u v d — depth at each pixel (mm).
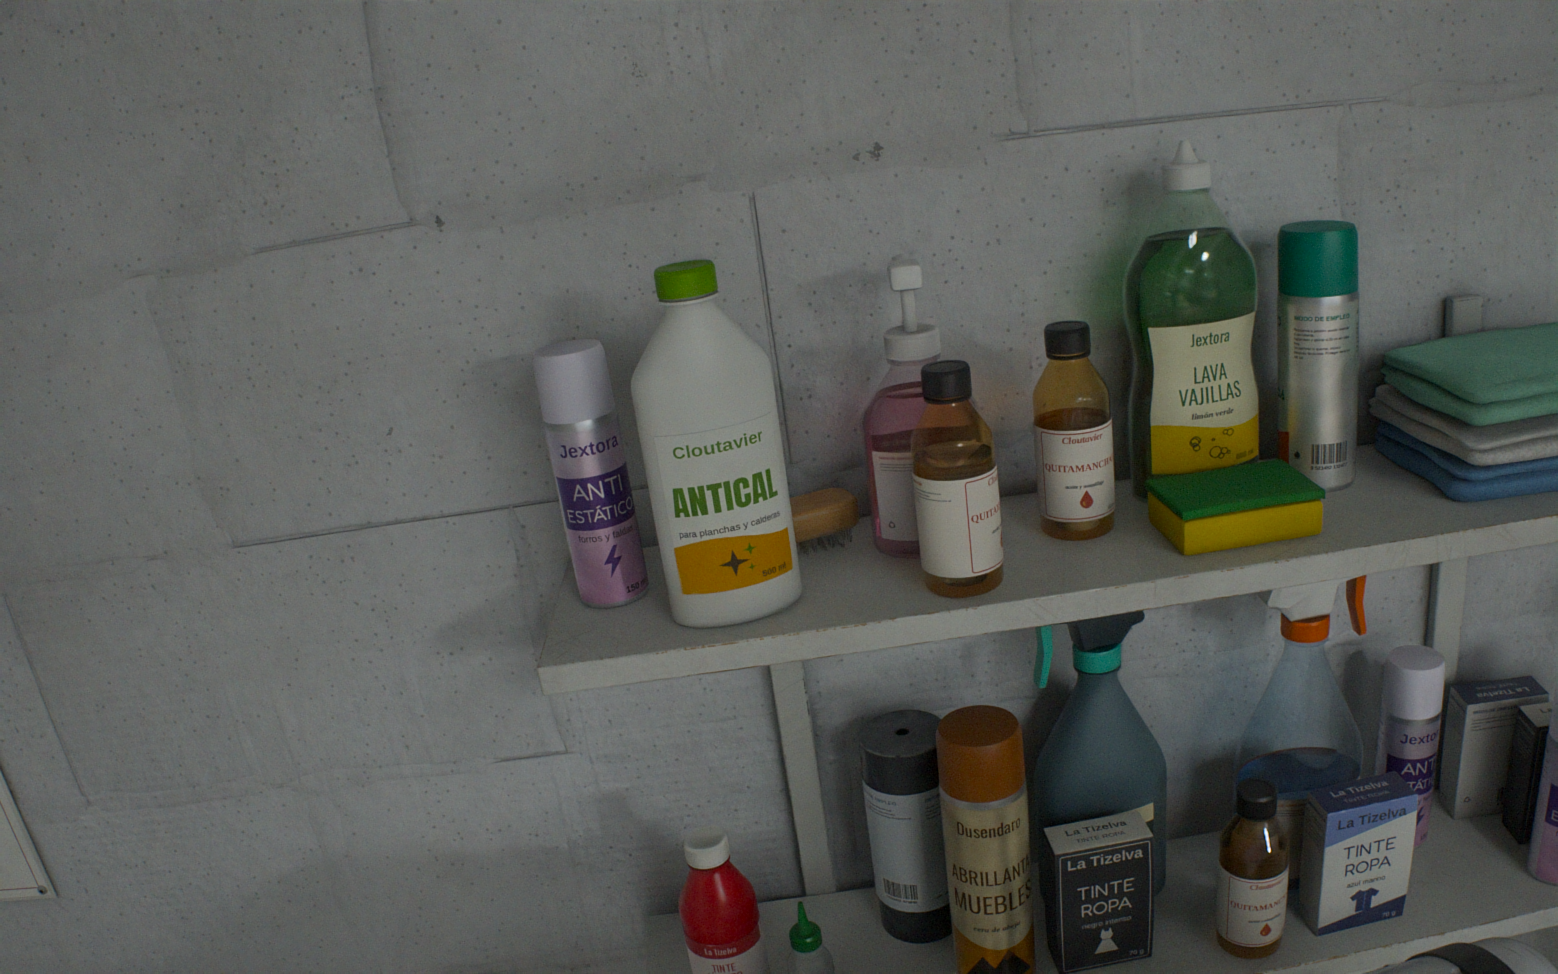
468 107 761
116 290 788
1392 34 769
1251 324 765
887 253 807
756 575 709
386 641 888
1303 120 787
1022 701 931
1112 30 763
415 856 955
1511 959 552
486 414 832
